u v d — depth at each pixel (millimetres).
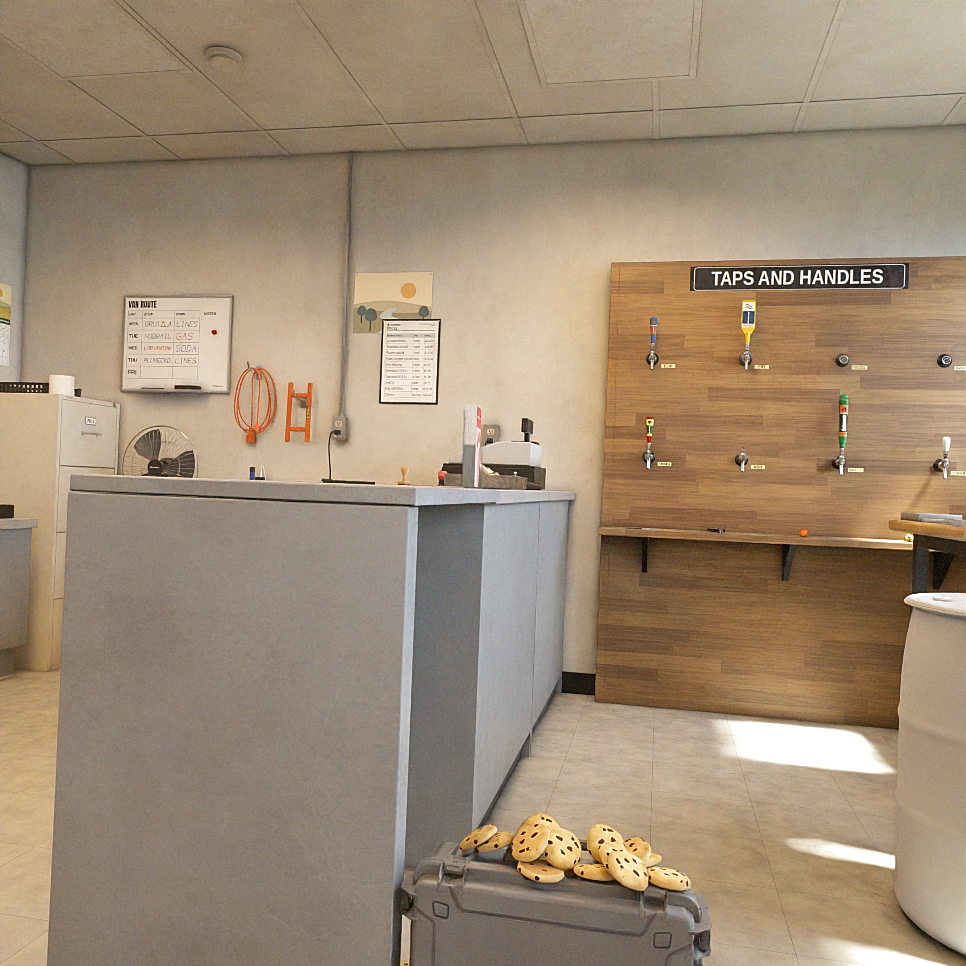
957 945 1820
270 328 4401
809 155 3873
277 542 1424
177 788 1455
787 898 2068
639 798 2700
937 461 3624
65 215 4654
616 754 3143
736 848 2348
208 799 1443
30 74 3617
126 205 4579
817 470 3726
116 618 1483
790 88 3473
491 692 2307
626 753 3160
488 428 4110
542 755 3096
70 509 1504
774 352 3769
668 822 2513
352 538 1397
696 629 3821
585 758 3081
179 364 4490
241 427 4357
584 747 3213
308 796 1407
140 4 3044
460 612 2132
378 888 1380
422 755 2147
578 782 2825
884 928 1943
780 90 3493
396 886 1391
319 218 4353
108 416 4464
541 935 1334
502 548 2389
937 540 2677
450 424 4199
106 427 4451
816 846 2384
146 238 4552
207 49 3331
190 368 4477
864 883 2167
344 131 4064
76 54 3418
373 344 4286
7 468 4148
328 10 3030
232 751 1436
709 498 3817
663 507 3858
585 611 4052
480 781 2203
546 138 4053
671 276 3864
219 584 1444
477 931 1353
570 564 4070
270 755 1422
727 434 3805
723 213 3947
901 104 3579
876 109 3632
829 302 3725
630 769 2979
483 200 4180
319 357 4344
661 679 3850
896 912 2021
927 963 1804
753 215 3920
